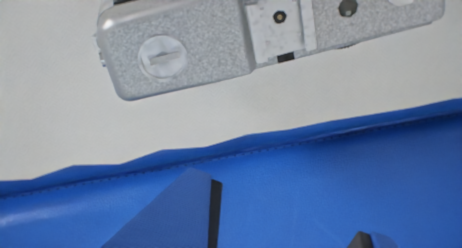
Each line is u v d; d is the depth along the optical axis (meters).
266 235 0.260
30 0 0.205
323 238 0.264
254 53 0.163
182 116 0.242
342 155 0.261
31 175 0.245
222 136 0.251
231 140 0.259
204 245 0.056
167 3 0.152
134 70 0.159
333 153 0.261
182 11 0.152
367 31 0.165
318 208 0.261
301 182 0.258
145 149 0.247
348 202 0.262
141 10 0.152
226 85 0.238
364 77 0.248
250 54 0.164
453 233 0.272
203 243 0.057
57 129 0.235
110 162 0.247
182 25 0.154
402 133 0.266
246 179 0.255
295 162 0.259
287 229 0.261
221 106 0.243
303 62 0.238
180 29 0.155
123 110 0.235
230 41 0.159
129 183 0.254
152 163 0.259
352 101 0.253
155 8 0.152
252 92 0.242
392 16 0.164
